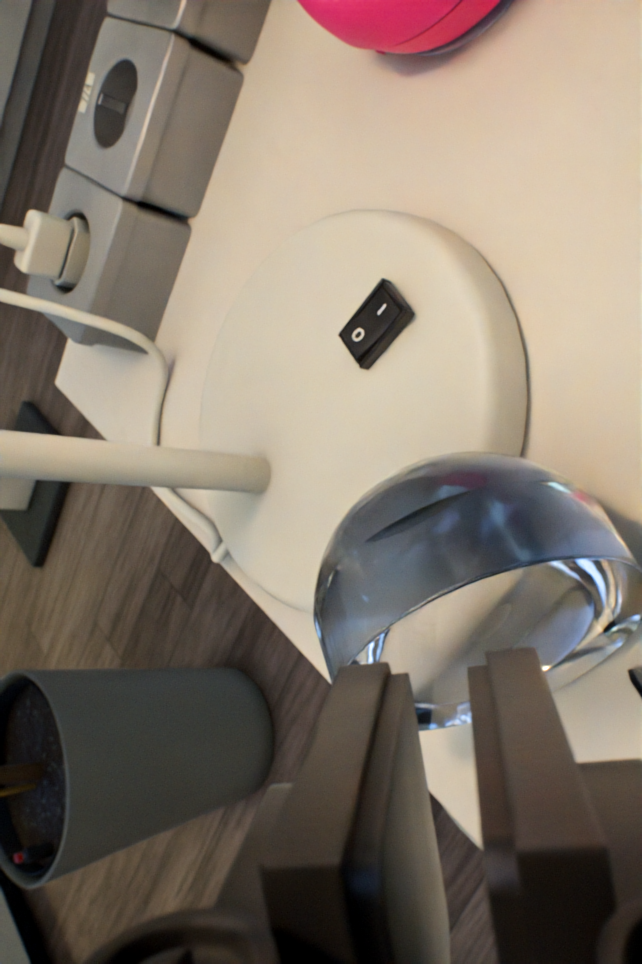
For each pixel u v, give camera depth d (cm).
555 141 23.7
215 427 31.9
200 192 36.6
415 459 24.3
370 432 25.6
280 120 33.1
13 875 119.7
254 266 33.8
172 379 37.8
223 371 31.8
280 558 28.6
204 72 33.9
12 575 224.5
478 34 25.9
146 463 25.3
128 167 34.2
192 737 126.8
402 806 6.2
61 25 224.2
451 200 26.4
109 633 183.9
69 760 109.9
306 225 31.5
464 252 24.5
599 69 22.8
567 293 23.1
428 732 25.7
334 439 26.6
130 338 35.3
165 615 167.8
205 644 157.0
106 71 36.4
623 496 21.5
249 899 5.8
